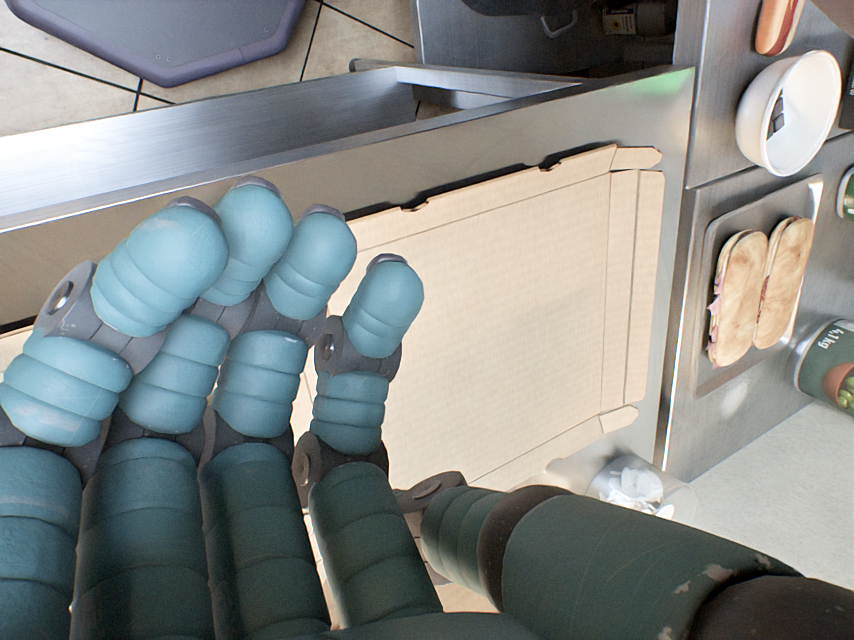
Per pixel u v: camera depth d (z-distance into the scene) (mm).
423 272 530
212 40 939
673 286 778
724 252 746
